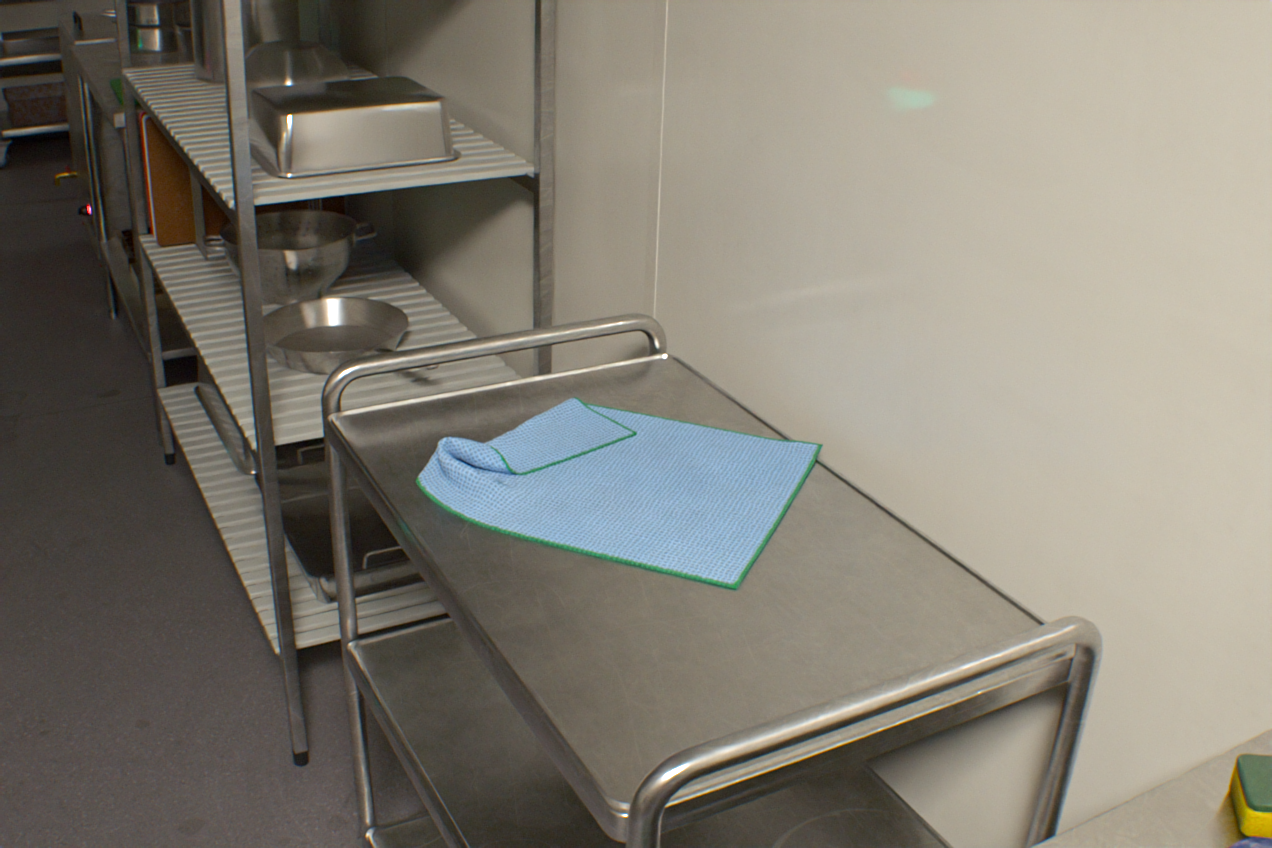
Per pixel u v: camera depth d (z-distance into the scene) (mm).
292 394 2224
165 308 3536
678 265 1812
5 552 2856
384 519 1404
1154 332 1090
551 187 2060
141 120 2845
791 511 1403
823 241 1499
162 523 3010
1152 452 1114
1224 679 1078
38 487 3139
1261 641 1037
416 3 2573
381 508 1407
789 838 1418
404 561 2380
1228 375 1027
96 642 2567
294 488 2684
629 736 1053
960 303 1308
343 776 2248
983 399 1302
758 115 1571
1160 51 1028
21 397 3611
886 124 1360
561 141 2079
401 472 1453
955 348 1327
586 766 1012
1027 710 1318
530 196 2227
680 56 1707
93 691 2421
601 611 1218
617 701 1095
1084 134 1120
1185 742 1129
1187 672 1116
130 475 3217
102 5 6299
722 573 1281
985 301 1275
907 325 1390
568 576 1271
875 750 1078
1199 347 1049
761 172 1587
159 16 3637
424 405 1615
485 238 2449
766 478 1465
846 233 1457
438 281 2734
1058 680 1172
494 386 1671
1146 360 1103
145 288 3072
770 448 1534
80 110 4148
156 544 2924
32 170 5872
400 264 2951
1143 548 1142
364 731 1804
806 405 1590
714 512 1391
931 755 1480
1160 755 1159
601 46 1900
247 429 2095
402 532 1348
